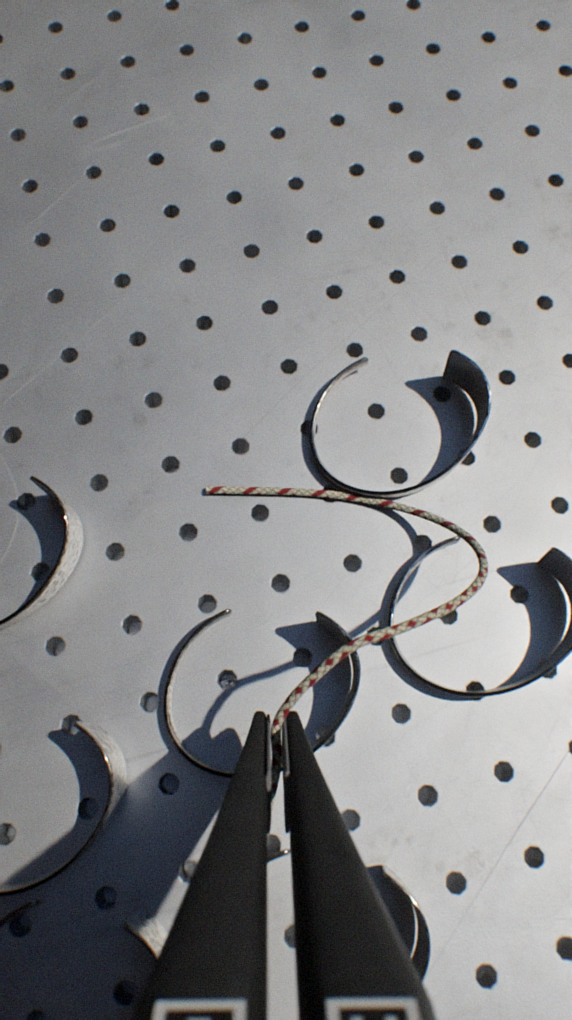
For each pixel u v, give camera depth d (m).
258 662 0.254
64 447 0.275
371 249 0.303
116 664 0.253
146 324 0.291
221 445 0.277
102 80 0.325
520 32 0.338
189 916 0.134
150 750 0.245
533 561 0.267
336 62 0.331
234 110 0.322
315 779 0.181
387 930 0.131
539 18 0.341
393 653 0.256
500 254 0.304
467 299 0.297
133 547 0.265
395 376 0.287
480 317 0.300
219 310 0.293
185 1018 0.112
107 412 0.280
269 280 0.298
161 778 0.247
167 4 0.340
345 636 0.236
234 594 0.261
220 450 0.276
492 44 0.336
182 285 0.296
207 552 0.265
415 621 0.206
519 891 0.236
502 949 0.231
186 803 0.241
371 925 0.132
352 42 0.334
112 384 0.283
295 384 0.285
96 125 0.318
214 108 0.322
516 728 0.250
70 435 0.276
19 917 0.239
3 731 0.246
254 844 0.156
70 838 0.237
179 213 0.306
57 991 0.225
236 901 0.138
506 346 0.292
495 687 0.254
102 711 0.248
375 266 0.301
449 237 0.306
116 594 0.260
